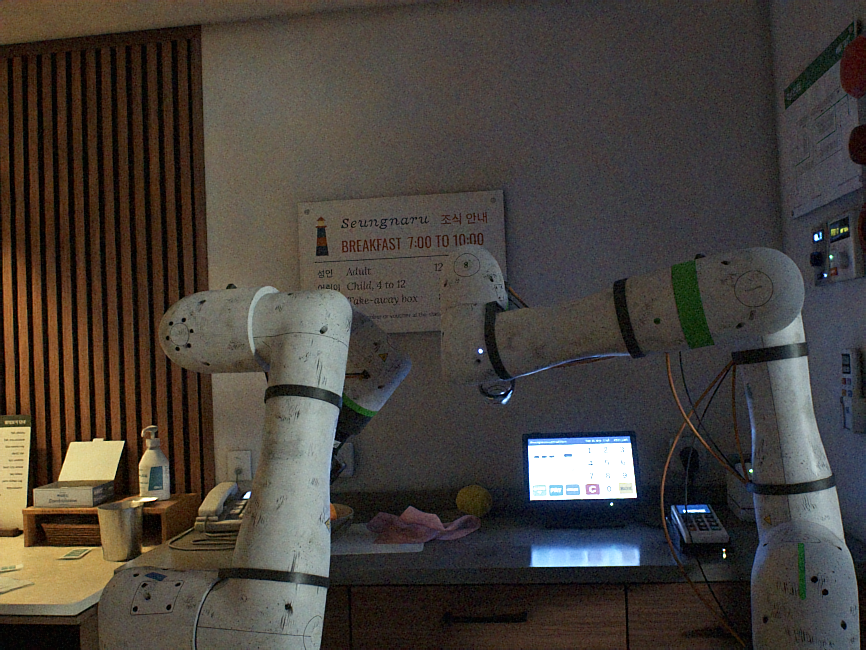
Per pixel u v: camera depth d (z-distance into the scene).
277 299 1.158
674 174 2.005
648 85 2.016
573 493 1.812
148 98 2.174
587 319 1.198
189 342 1.176
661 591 1.456
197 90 2.153
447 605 1.502
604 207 2.024
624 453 1.847
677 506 1.642
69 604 1.492
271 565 1.001
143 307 2.165
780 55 1.914
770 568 1.088
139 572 1.087
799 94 1.755
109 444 2.155
